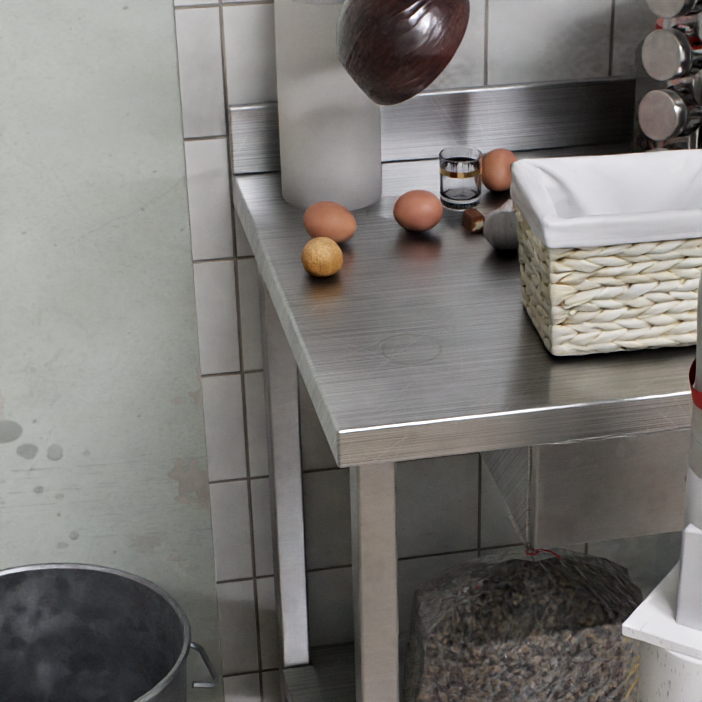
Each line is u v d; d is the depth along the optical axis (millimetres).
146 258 2305
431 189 2223
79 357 2351
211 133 2238
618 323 1861
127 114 2208
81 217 2259
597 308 1849
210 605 2585
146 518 2491
